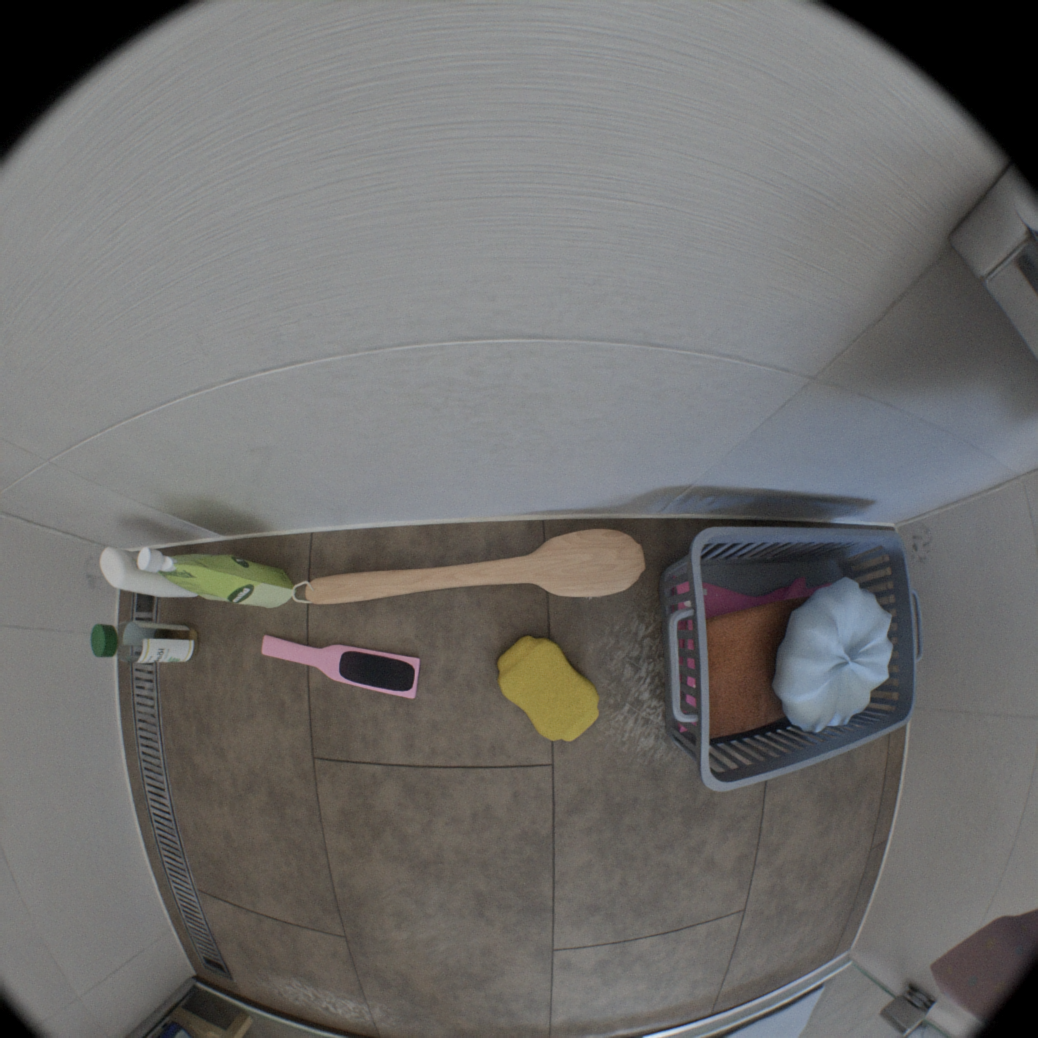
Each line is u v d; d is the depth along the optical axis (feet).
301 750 1.323
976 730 0.774
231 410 0.606
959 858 0.590
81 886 0.633
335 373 0.567
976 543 0.874
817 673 0.985
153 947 0.856
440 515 1.405
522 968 1.147
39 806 0.606
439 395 0.671
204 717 1.339
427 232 0.322
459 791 1.300
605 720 1.337
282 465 0.883
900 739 1.258
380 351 0.530
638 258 0.357
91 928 0.535
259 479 0.945
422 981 1.128
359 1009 1.071
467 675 1.370
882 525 1.443
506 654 1.272
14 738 0.589
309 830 1.266
